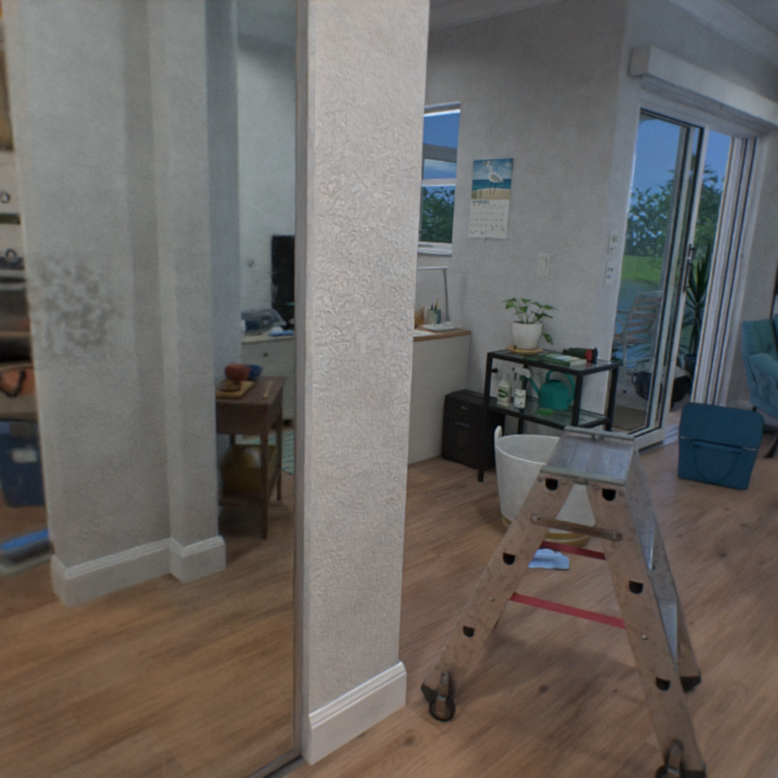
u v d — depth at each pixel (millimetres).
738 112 4057
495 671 2074
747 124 4280
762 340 4435
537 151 3517
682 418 3723
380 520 1702
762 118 4169
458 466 3853
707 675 2097
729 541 3036
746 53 4034
